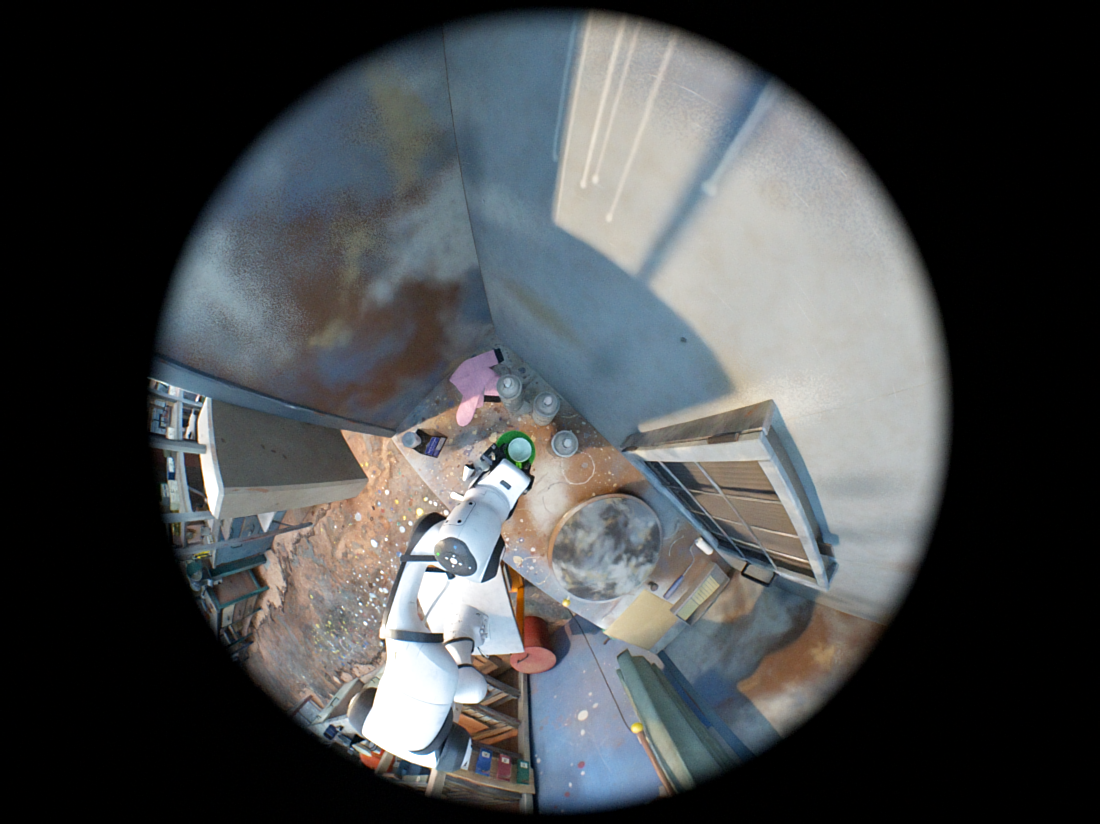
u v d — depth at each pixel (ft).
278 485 0.512
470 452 2.164
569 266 0.870
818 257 0.189
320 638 2.580
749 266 0.356
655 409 1.228
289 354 0.646
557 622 4.062
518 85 0.217
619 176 0.401
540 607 4.134
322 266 0.549
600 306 0.943
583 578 1.771
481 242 1.154
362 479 1.193
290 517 3.544
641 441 1.434
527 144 0.433
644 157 0.310
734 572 2.014
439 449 2.065
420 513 4.348
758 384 0.568
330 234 0.476
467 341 2.126
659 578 2.044
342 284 0.707
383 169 0.425
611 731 0.981
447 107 0.324
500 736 1.267
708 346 0.656
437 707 0.329
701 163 0.239
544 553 2.022
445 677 0.466
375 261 0.777
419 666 0.453
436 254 1.060
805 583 0.565
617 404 1.563
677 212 0.392
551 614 4.108
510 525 2.054
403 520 4.251
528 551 2.012
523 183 0.607
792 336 0.369
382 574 3.821
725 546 1.452
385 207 0.588
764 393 0.565
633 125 0.242
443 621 1.946
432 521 1.096
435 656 0.534
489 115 0.352
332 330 0.826
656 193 0.383
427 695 0.353
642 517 1.949
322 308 0.690
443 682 0.440
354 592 3.499
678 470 1.386
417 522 1.067
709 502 1.282
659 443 1.172
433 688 0.392
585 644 3.069
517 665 2.705
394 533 4.143
